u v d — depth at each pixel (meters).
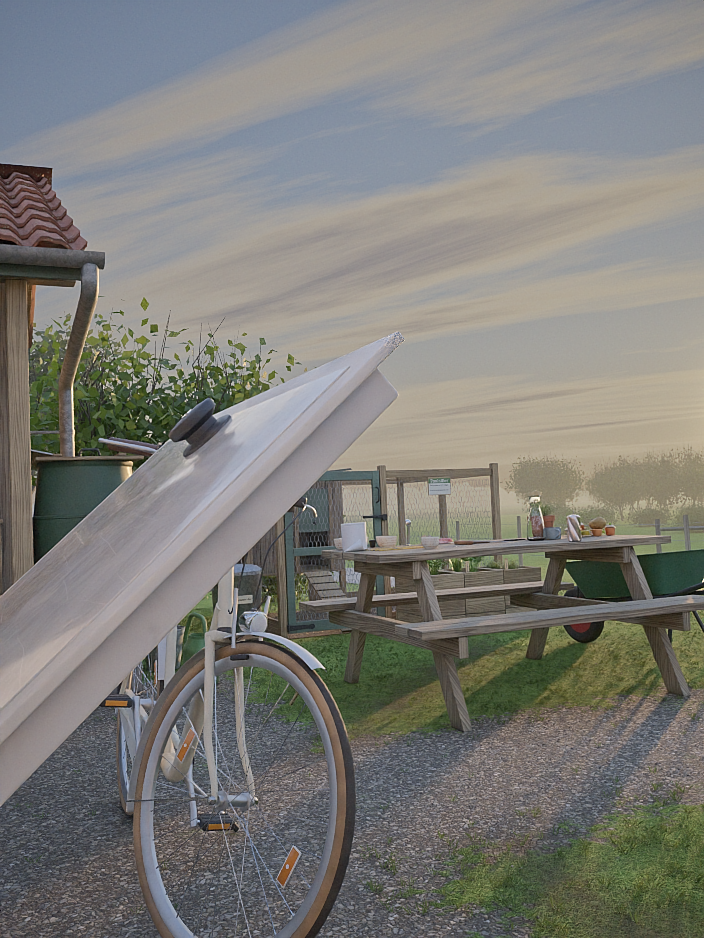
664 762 3.157
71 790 3.116
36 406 8.722
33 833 2.701
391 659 5.517
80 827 2.738
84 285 3.937
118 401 8.486
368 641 6.297
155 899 1.969
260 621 2.016
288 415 0.682
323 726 1.786
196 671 2.092
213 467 0.745
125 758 3.047
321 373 0.749
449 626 3.676
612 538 4.569
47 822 2.796
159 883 1.987
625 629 6.360
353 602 4.773
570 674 4.811
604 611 3.953
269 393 0.898
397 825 2.643
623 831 2.522
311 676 1.846
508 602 6.630
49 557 1.156
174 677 2.149
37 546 4.755
